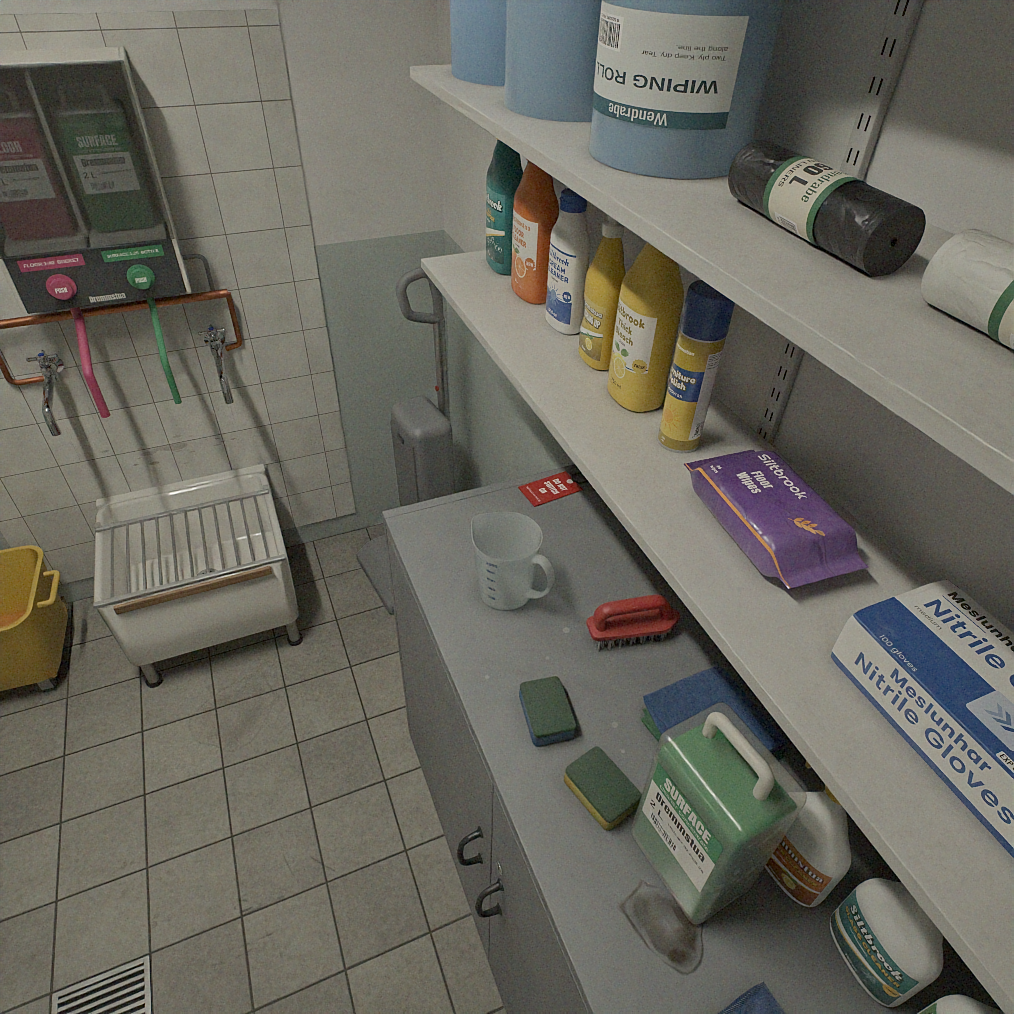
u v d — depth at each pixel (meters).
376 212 1.955
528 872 0.944
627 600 1.158
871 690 0.637
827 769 0.594
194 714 2.052
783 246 0.609
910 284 0.556
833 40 0.730
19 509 2.076
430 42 1.749
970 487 0.707
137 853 1.756
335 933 1.635
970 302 0.481
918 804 0.572
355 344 2.179
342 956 1.602
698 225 0.642
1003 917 0.510
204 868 1.734
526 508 1.448
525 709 1.070
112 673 2.148
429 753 1.652
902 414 0.442
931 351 0.474
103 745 1.971
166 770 1.921
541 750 1.043
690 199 0.696
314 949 1.609
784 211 0.614
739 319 0.966
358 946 1.616
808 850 0.832
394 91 1.786
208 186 1.748
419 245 2.062
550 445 1.701
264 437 2.247
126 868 1.729
